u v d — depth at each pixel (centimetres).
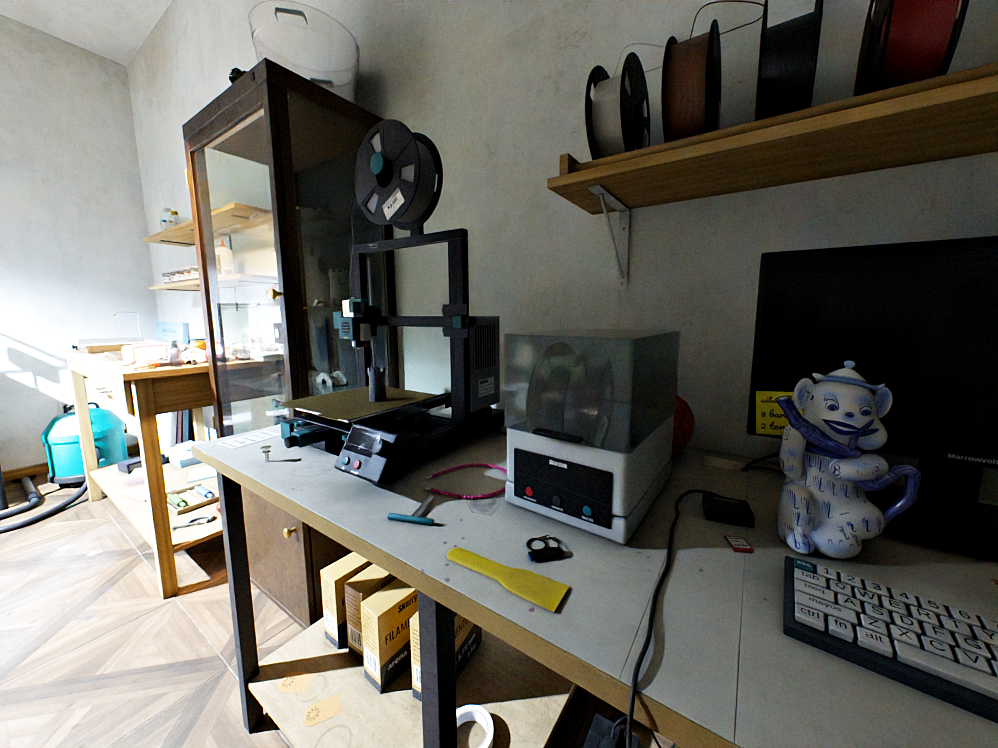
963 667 29.1
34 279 238.2
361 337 86.6
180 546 140.2
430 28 110.6
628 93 66.3
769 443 74.6
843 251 54.6
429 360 126.3
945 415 49.8
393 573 45.4
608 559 44.5
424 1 110.8
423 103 115.3
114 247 266.3
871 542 47.9
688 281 79.5
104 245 262.3
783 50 52.9
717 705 28.0
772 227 70.5
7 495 216.9
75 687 105.4
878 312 52.9
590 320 92.7
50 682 106.8
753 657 31.9
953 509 53.2
